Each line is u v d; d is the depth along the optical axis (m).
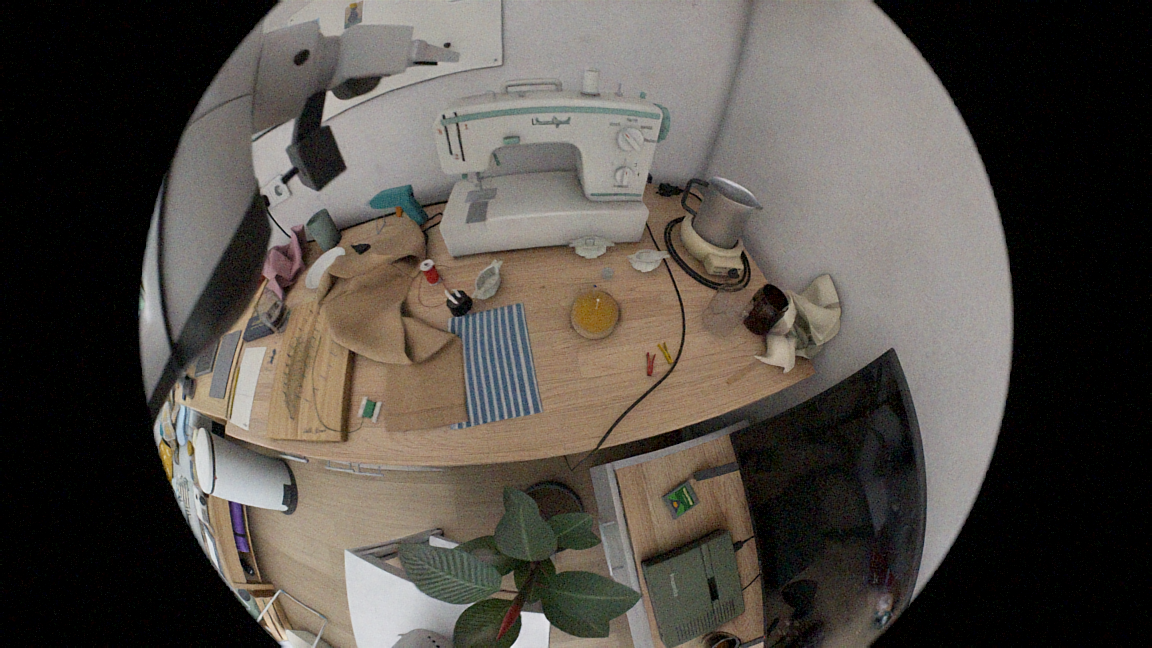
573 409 0.342
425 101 0.380
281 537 0.431
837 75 0.150
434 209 0.573
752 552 0.391
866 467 0.169
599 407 0.346
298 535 0.499
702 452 0.546
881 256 0.223
